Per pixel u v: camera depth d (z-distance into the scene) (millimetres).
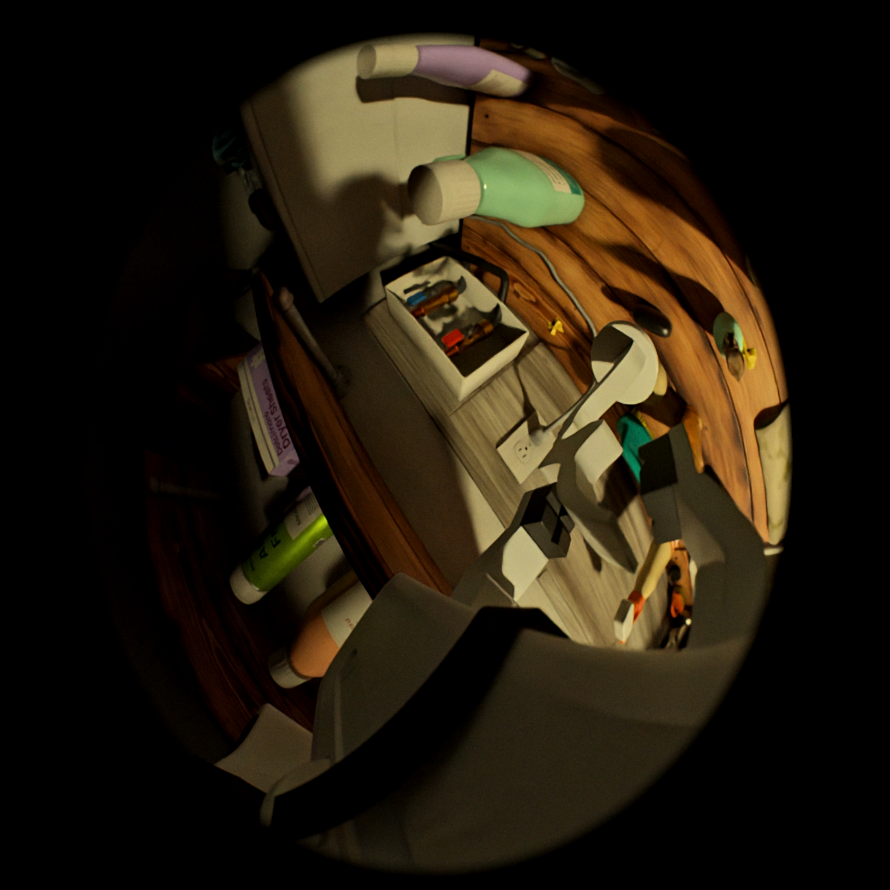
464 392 358
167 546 145
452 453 378
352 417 390
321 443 139
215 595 209
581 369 361
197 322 318
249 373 215
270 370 150
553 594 317
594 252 196
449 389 390
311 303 455
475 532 352
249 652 207
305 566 333
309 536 198
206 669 105
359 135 126
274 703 175
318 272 306
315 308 450
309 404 159
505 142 150
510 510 350
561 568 327
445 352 358
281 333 172
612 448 61
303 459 134
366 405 394
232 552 307
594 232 173
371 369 410
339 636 170
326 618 177
